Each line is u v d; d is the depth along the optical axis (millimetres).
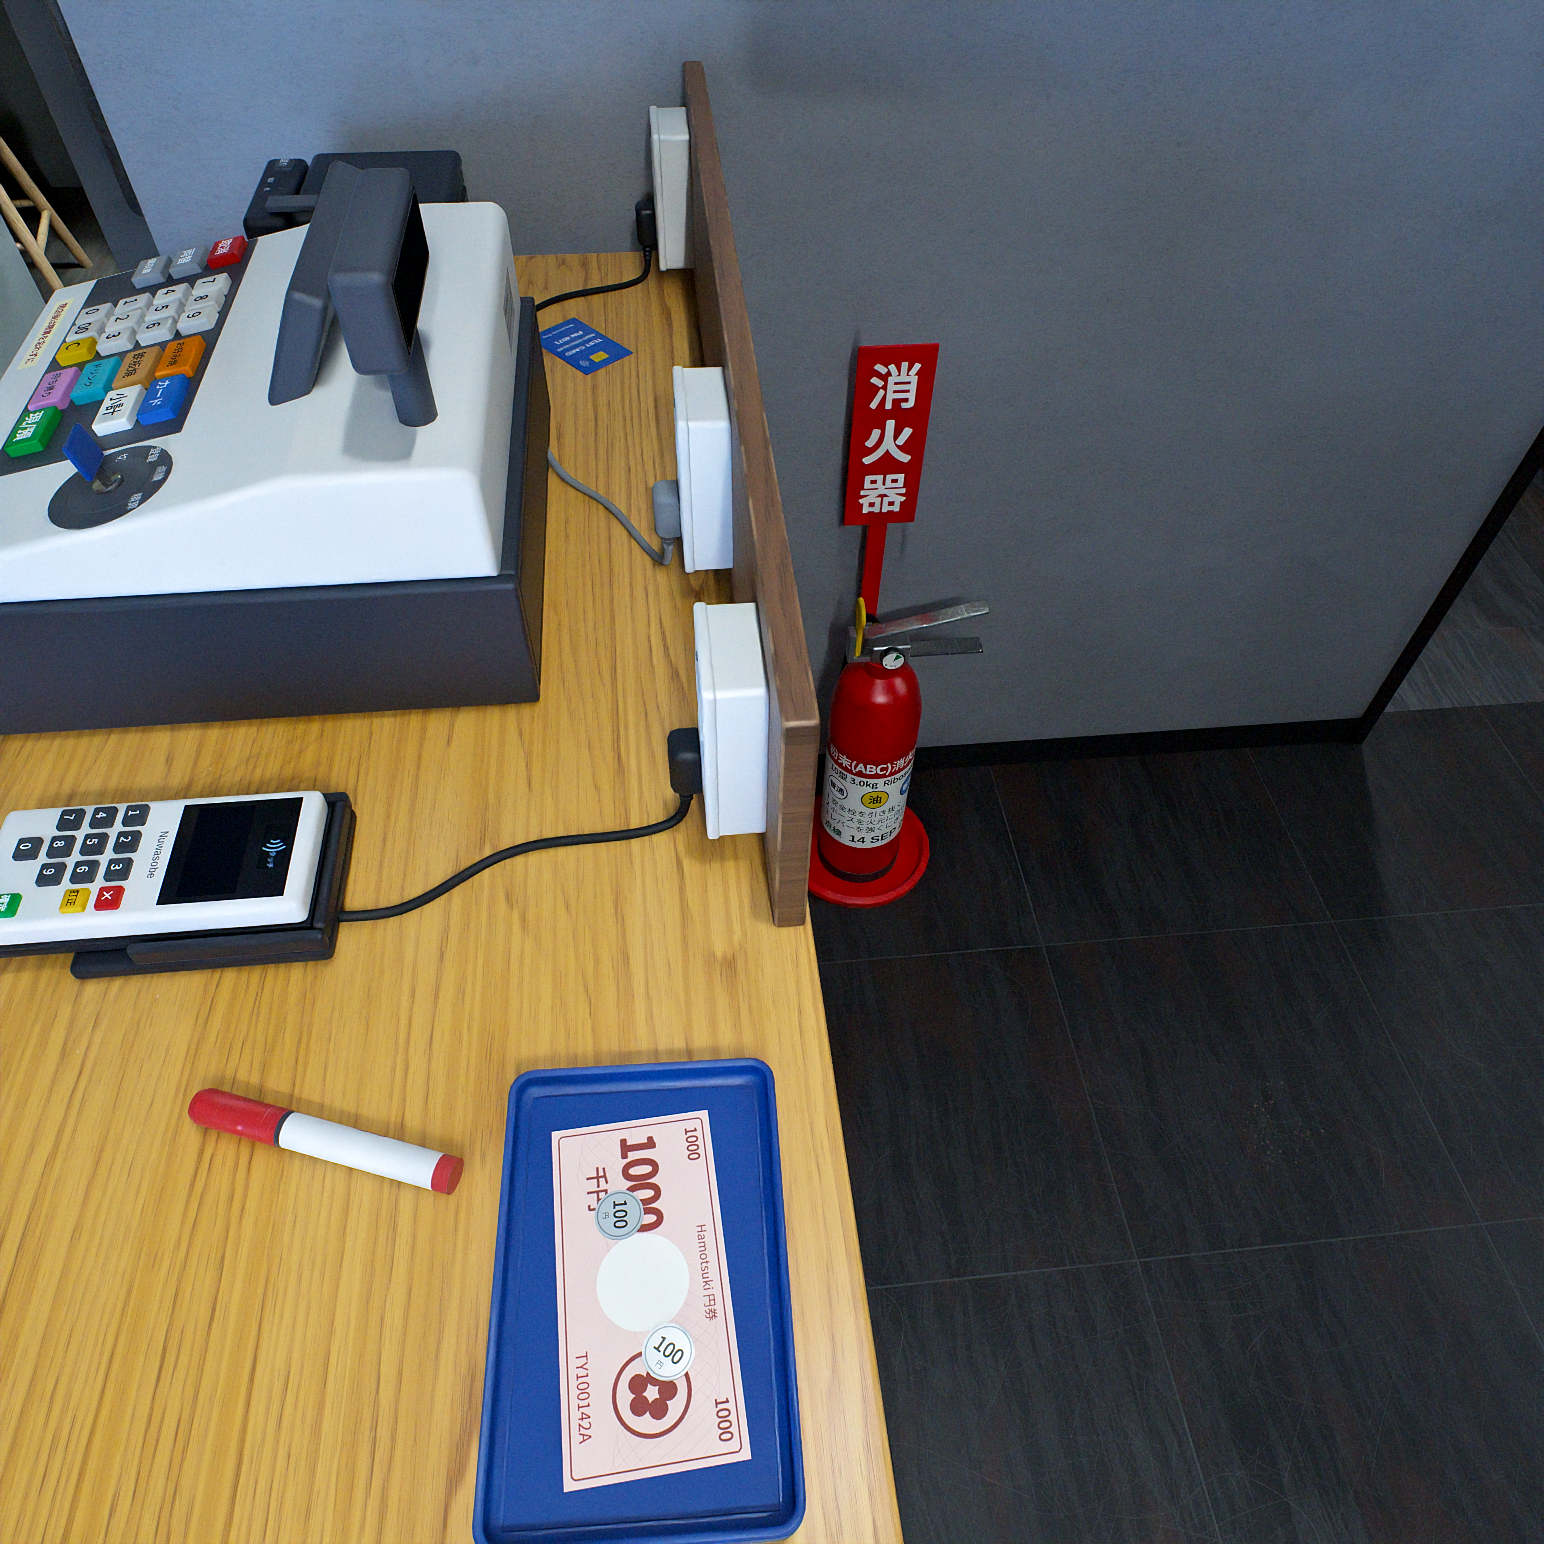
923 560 1526
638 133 1078
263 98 1023
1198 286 1259
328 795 645
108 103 1014
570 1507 447
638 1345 484
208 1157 539
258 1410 471
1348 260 1253
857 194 1143
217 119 1032
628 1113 551
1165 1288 1360
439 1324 493
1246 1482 1232
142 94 1011
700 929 625
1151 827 1809
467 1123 552
